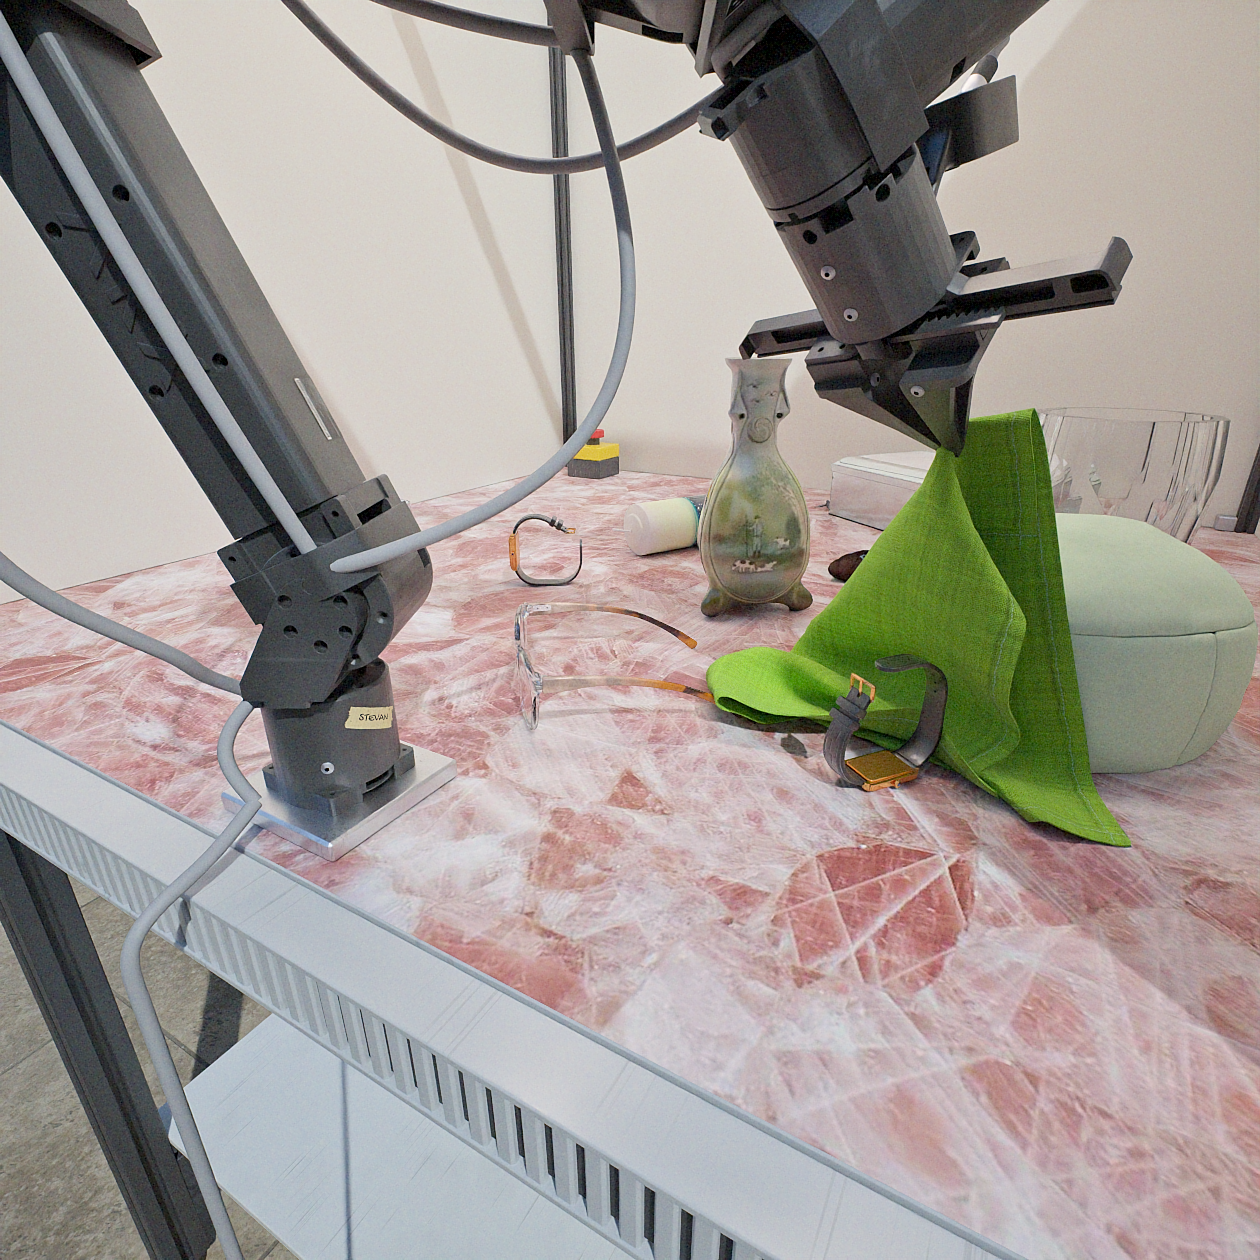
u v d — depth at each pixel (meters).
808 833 0.347
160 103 0.682
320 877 0.318
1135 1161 0.208
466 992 0.266
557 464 0.303
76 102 0.242
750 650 0.486
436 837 0.344
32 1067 1.166
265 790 0.361
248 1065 0.919
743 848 0.337
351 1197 0.777
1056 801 0.366
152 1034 0.298
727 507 0.579
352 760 0.342
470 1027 0.252
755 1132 0.219
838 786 0.384
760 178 0.265
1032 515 0.362
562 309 1.258
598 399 0.303
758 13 0.236
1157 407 0.908
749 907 0.302
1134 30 0.806
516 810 0.364
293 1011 0.298
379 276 0.929
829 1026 0.249
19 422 0.635
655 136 0.323
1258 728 0.441
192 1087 0.892
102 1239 0.943
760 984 0.266
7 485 0.636
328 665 0.307
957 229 0.949
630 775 0.393
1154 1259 0.186
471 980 0.271
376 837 0.344
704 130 0.261
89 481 0.690
